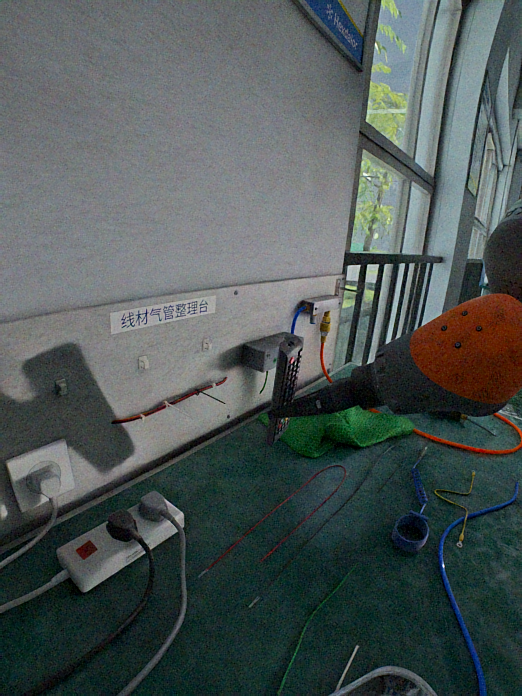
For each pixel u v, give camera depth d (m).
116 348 0.482
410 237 2.492
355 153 0.872
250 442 0.704
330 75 0.689
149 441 0.581
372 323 1.589
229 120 0.524
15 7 0.282
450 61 1.952
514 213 0.415
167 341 0.555
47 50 0.305
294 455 0.677
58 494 0.448
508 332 0.349
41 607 0.334
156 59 0.393
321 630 0.353
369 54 1.169
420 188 2.111
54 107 0.325
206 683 0.290
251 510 0.531
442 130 2.144
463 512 0.547
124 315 0.477
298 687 0.294
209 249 0.584
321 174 0.777
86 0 0.318
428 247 2.433
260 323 0.738
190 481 0.578
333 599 0.393
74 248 0.401
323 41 0.635
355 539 0.489
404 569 0.438
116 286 0.467
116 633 0.316
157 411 0.563
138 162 0.430
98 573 0.364
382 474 0.640
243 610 0.370
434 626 0.358
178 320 0.561
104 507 0.493
